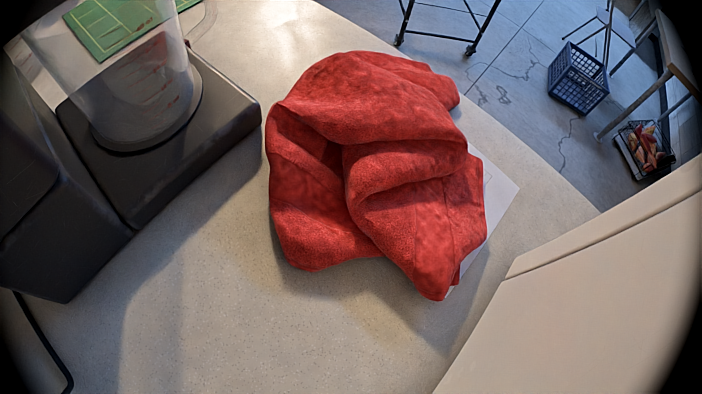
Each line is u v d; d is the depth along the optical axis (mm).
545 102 1770
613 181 1588
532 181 354
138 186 251
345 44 410
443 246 268
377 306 273
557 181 360
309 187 286
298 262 269
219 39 390
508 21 2140
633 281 116
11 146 117
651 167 1540
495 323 228
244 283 266
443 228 281
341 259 271
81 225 196
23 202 140
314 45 402
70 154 222
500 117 1637
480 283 292
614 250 146
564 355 130
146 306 244
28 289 173
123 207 241
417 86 331
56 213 169
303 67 381
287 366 242
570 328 140
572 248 197
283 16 424
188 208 288
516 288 238
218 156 303
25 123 139
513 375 157
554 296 178
